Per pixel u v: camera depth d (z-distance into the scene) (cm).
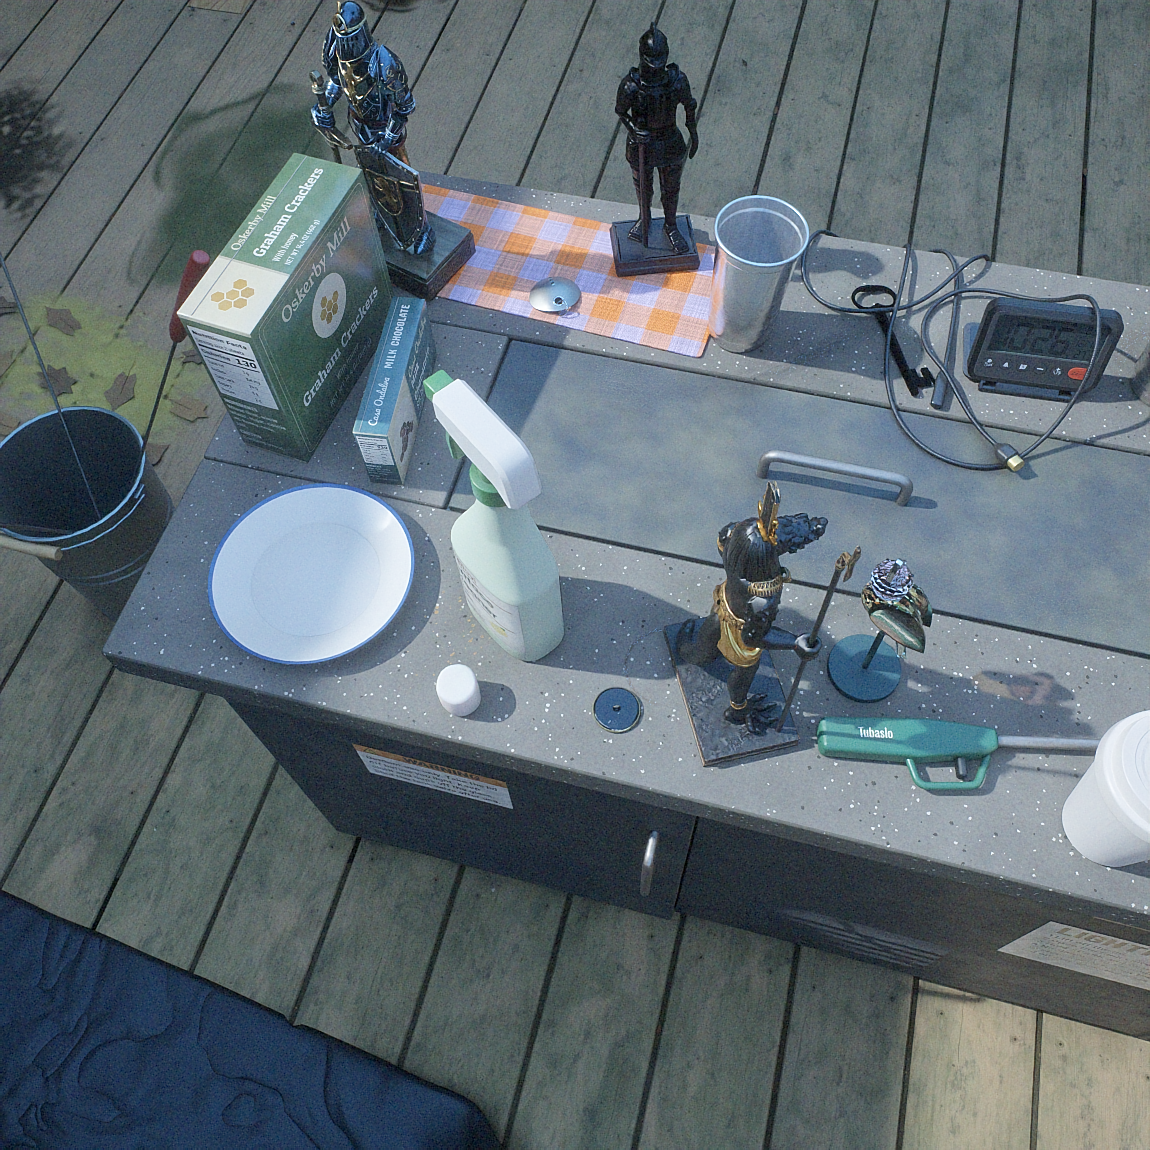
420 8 227.4
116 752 147.2
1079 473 90.3
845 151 201.2
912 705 80.6
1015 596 84.9
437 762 95.6
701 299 101.1
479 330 100.8
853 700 80.8
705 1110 122.9
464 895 135.9
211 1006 129.9
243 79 217.9
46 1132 123.4
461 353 99.3
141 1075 126.5
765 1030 126.8
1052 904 76.3
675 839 96.8
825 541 88.0
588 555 88.1
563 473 92.3
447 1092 123.3
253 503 91.9
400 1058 127.1
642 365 97.9
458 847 123.1
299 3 229.8
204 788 144.1
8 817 143.3
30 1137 123.4
